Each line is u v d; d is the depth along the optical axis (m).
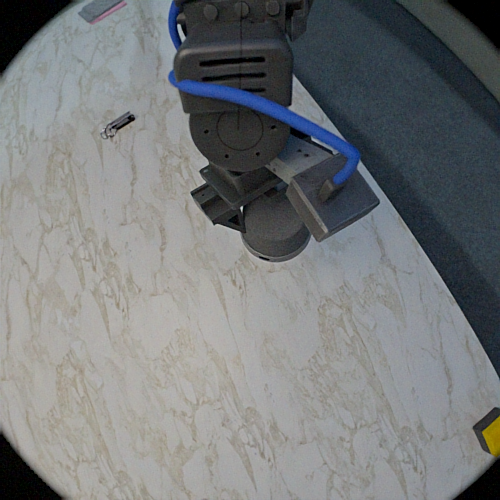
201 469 0.462
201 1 0.131
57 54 0.679
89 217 0.567
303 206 0.168
